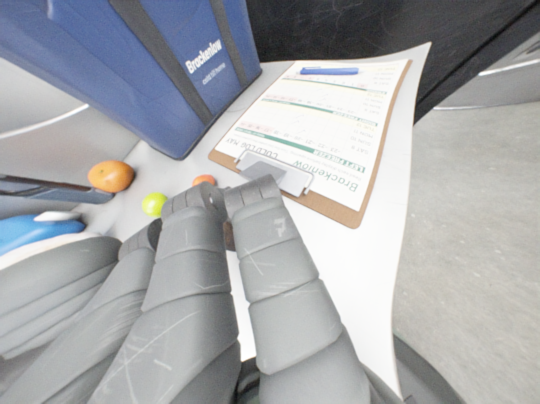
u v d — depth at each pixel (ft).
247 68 0.770
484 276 2.055
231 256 0.441
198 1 0.452
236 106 0.788
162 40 0.398
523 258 2.092
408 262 2.262
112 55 0.349
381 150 0.443
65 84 0.365
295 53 1.263
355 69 0.613
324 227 0.408
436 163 2.834
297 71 0.737
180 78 0.481
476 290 2.014
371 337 0.272
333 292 0.329
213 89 0.649
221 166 0.611
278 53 1.330
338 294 0.323
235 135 0.648
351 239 0.373
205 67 0.551
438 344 1.896
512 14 0.853
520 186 2.419
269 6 1.050
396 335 1.631
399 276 2.217
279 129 0.592
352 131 0.498
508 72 2.815
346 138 0.492
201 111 0.647
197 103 0.605
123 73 0.368
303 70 0.715
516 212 2.289
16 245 0.612
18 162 0.706
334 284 0.337
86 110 0.769
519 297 1.972
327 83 0.661
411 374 1.384
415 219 2.509
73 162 0.785
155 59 0.399
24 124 0.726
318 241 0.396
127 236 0.605
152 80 0.420
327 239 0.392
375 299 0.295
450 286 2.052
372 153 0.441
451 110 3.288
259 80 0.871
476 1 0.833
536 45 2.623
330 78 0.676
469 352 1.861
